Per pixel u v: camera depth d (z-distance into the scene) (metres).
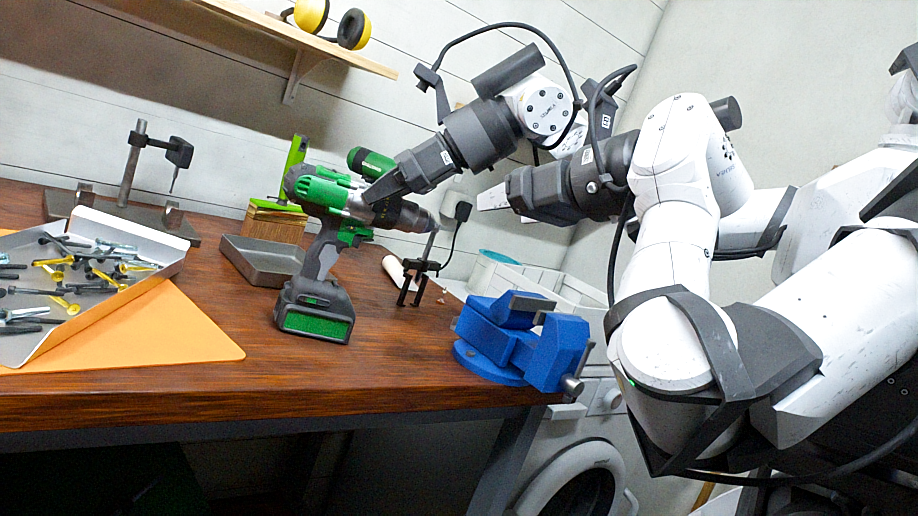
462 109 0.812
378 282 1.232
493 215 1.779
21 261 0.753
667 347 0.411
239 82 1.213
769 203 0.859
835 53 1.530
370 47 1.354
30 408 0.533
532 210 0.703
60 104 1.048
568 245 2.044
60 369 0.573
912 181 0.465
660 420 0.433
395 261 1.321
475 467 1.353
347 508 1.671
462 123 0.797
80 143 1.087
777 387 0.383
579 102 0.771
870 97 1.462
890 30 1.450
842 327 0.401
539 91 0.759
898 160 0.570
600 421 1.482
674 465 0.460
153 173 1.179
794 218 0.715
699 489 1.630
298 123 1.318
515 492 1.365
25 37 0.987
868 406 0.599
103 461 0.974
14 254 0.764
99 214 0.898
